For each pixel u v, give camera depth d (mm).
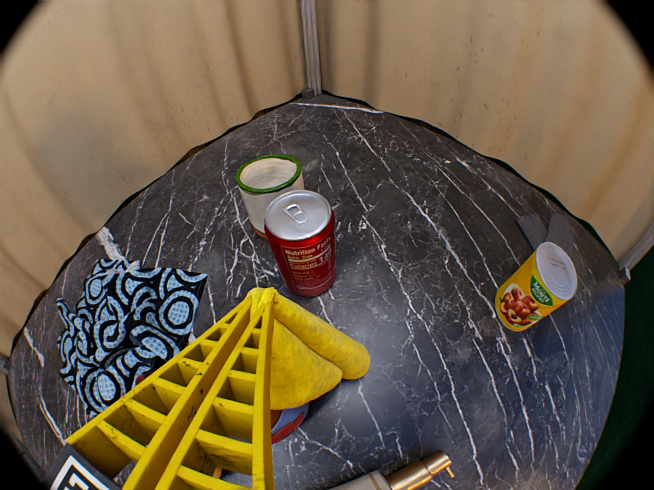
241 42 452
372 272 319
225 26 373
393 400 223
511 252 320
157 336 237
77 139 279
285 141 517
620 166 199
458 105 454
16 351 188
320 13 491
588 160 269
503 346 240
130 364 218
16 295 223
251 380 64
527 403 185
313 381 137
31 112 143
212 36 380
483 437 176
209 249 354
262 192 279
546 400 178
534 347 228
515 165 439
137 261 329
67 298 300
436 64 424
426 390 225
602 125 196
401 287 304
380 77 525
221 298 306
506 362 226
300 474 176
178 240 369
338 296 302
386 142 498
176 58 357
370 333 272
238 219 386
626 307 764
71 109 233
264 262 337
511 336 245
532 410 177
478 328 260
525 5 161
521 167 424
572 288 171
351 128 538
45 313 272
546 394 183
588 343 201
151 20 254
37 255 272
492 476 137
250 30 440
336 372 166
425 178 425
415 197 396
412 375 238
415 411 212
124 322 214
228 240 362
